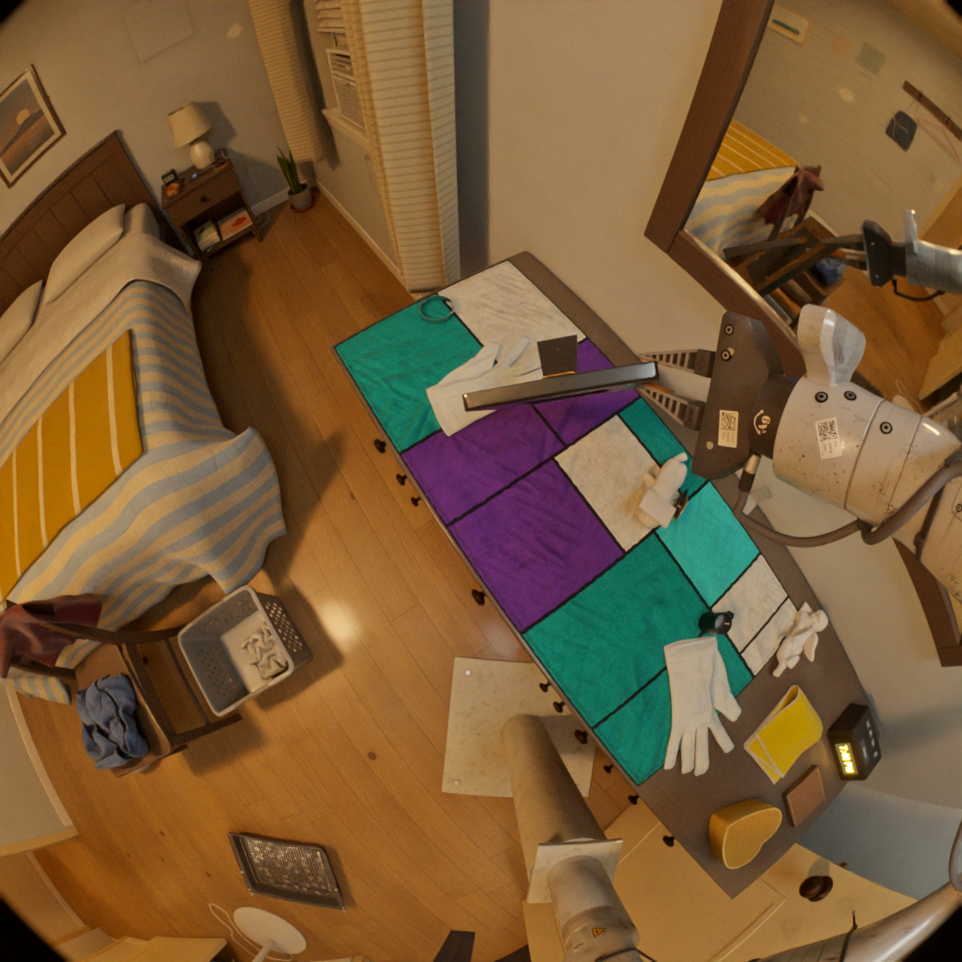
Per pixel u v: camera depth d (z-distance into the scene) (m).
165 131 1.199
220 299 1.829
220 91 1.219
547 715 1.178
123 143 1.059
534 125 0.541
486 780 1.090
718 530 0.595
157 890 0.656
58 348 0.972
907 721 0.353
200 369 1.279
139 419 0.857
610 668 0.523
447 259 0.897
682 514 0.605
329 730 1.149
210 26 0.808
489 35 0.435
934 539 0.101
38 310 1.145
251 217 1.900
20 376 0.909
